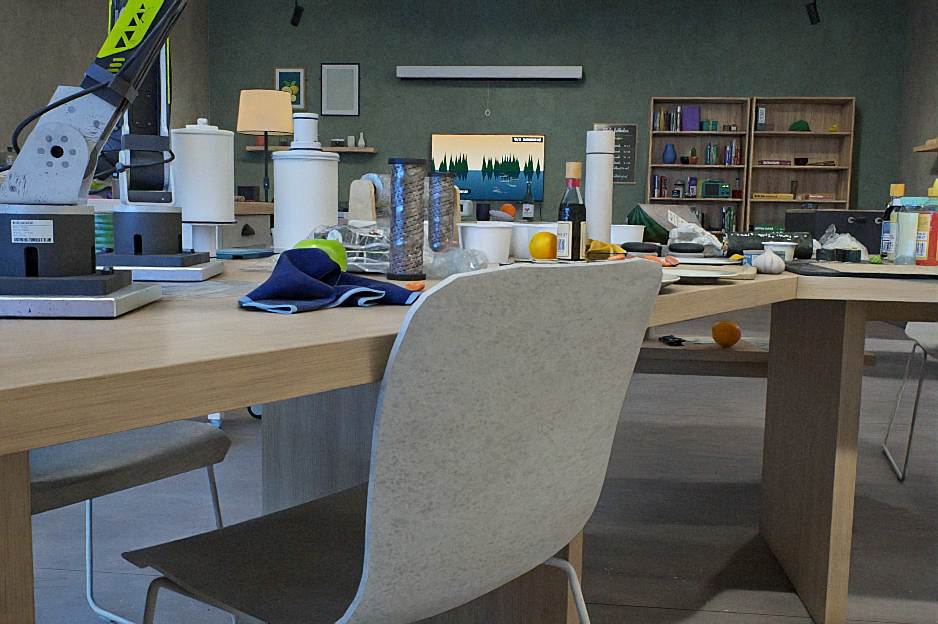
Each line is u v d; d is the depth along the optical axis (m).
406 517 0.830
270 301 0.946
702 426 3.768
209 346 0.693
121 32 0.876
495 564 0.933
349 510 1.245
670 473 3.078
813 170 8.764
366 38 9.112
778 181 8.811
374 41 9.107
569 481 0.997
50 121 0.874
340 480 1.755
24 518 0.739
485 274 0.787
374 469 0.799
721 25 8.731
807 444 2.060
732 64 8.759
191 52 8.886
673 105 8.839
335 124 9.241
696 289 1.303
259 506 2.661
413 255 1.360
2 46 5.939
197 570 1.016
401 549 0.838
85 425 0.568
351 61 9.154
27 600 0.746
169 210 1.301
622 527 2.540
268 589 0.995
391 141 9.198
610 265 0.920
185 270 1.251
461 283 0.772
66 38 6.686
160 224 1.293
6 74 5.990
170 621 1.916
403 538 0.835
